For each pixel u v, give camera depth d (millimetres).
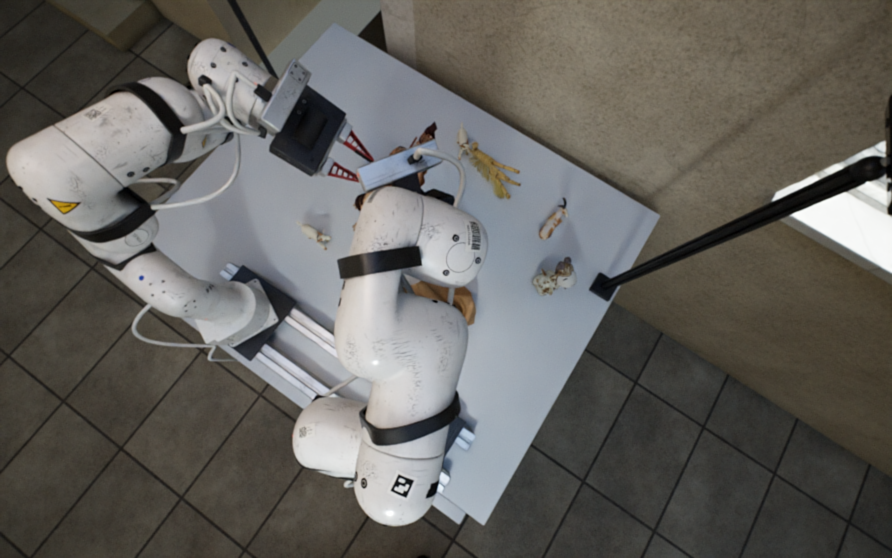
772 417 1618
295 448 380
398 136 1031
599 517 1511
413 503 283
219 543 1457
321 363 885
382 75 1076
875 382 1110
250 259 940
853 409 1303
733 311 1230
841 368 1149
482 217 982
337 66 1079
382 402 294
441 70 1073
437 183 1001
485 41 893
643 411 1611
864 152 753
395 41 1084
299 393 871
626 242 975
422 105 1056
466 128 1042
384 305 272
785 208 445
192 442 1538
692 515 1521
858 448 1526
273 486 1508
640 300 1554
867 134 601
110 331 1634
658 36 660
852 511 1539
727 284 1130
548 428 1585
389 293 275
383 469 283
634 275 793
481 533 1487
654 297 1462
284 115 435
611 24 690
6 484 1486
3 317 1636
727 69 640
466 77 1037
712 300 1248
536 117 1008
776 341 1230
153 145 404
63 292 1668
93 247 558
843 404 1314
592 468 1553
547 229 942
